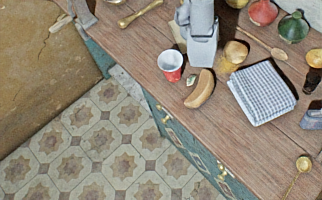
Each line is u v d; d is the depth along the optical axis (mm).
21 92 1646
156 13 1327
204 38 914
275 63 1167
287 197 911
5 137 1737
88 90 2049
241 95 1033
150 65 1182
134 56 1208
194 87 1123
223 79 1137
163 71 1085
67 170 1771
